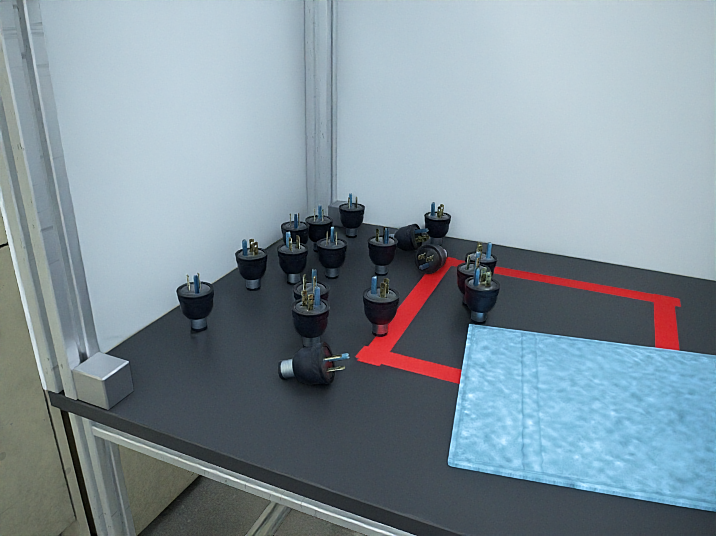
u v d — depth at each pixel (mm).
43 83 479
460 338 699
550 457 509
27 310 552
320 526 1317
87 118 576
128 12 599
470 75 895
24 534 1018
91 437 605
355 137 1007
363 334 704
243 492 1405
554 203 916
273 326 717
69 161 566
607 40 805
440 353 668
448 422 557
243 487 536
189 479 1357
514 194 935
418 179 990
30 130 476
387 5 905
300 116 970
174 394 588
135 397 582
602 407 574
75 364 566
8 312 913
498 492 477
